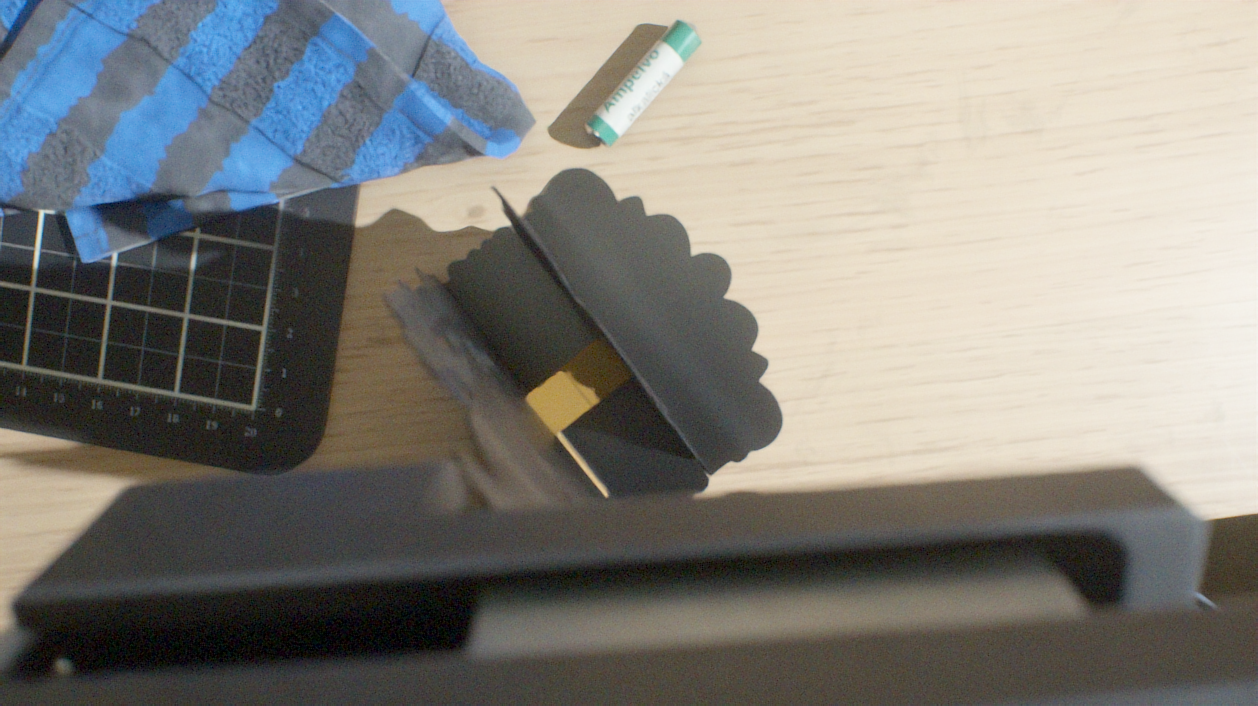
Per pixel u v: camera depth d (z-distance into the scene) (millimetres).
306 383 269
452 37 252
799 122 262
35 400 272
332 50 234
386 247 268
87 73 234
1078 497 62
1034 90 259
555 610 59
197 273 268
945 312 264
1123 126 259
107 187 245
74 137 238
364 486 73
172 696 50
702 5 260
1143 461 266
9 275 270
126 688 51
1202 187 259
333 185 255
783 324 266
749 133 262
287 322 268
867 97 260
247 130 241
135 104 238
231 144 241
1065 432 266
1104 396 265
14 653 63
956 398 266
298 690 50
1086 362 264
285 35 236
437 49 250
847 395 267
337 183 254
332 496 72
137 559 65
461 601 62
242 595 62
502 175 266
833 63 260
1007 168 261
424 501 70
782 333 266
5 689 52
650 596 60
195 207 262
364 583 62
